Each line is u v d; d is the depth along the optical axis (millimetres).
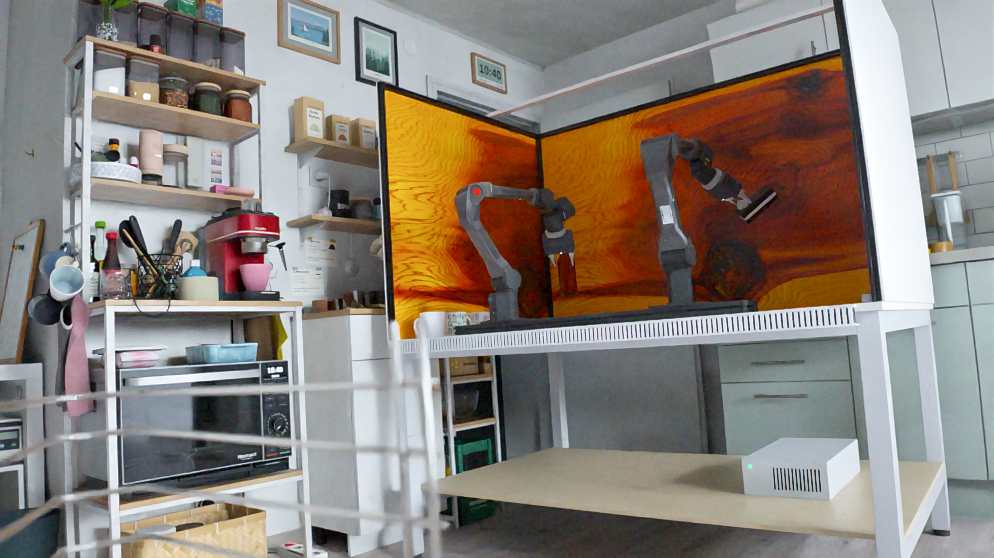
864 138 1425
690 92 2707
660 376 3382
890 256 1510
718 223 2632
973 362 2157
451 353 2165
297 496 2548
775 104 2508
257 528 2028
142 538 512
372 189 3000
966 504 2203
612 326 1762
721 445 3308
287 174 2678
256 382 2033
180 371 1862
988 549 1901
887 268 1457
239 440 455
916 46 2507
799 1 2803
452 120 2731
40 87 2400
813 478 1775
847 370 2417
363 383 397
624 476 2265
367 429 2366
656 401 3391
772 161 2509
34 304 1891
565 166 3091
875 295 1404
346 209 2731
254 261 2258
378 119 2416
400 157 2480
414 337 2434
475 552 2303
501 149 2966
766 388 2608
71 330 1799
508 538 2447
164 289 2097
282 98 2697
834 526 1517
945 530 2061
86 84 1920
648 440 3412
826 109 2392
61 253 1902
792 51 2819
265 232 2162
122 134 2206
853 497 1755
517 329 2006
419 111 2586
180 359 2274
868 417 1409
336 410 2399
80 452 2004
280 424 2053
